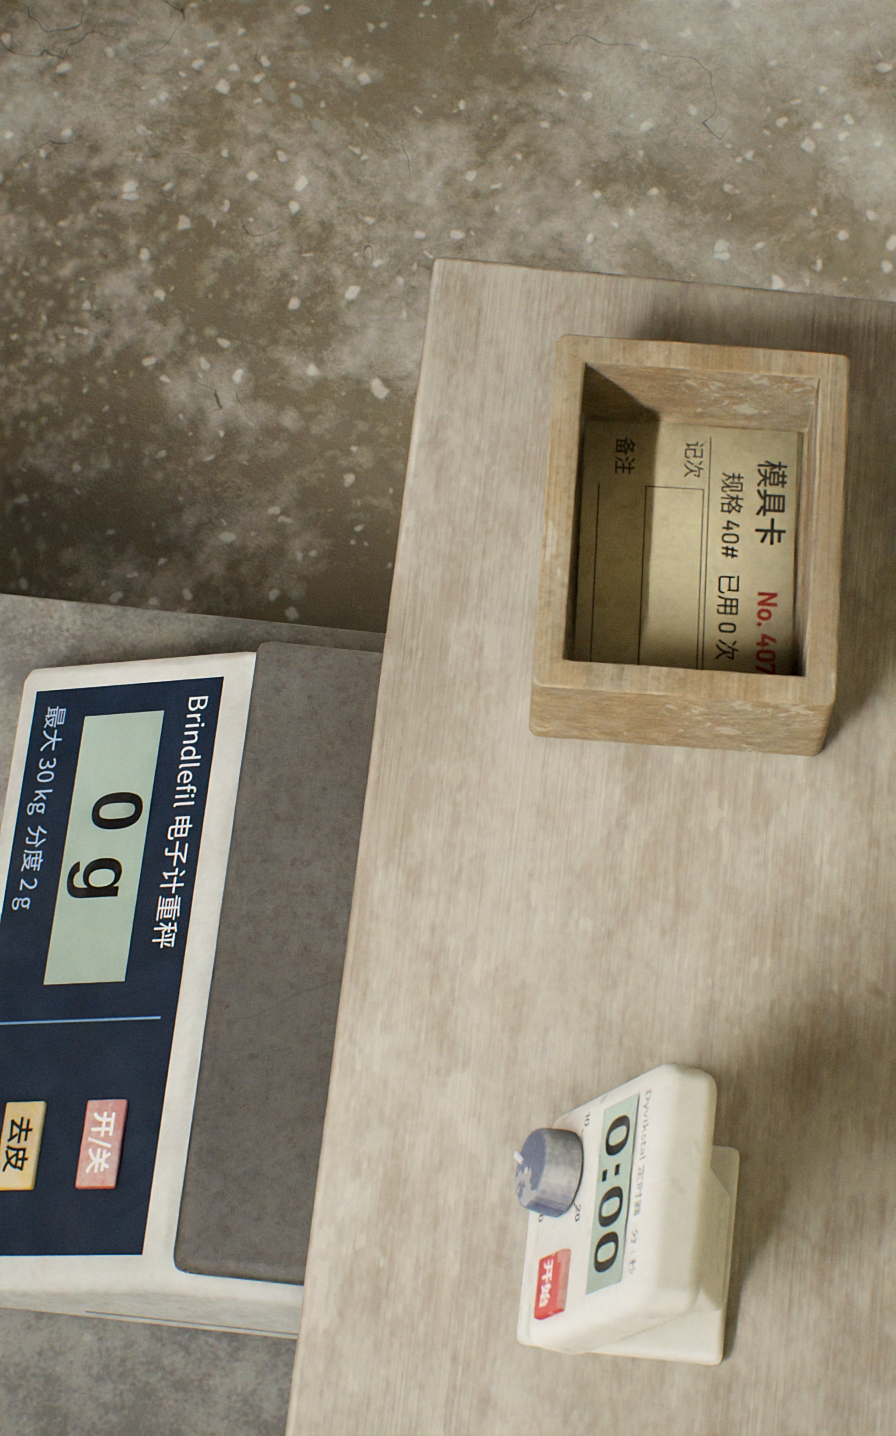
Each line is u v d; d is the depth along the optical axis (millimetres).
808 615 1330
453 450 1403
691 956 1336
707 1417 1280
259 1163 1703
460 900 1342
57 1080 1771
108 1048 1766
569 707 1334
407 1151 1310
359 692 1783
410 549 1389
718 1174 1301
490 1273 1296
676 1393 1282
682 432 1394
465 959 1335
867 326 1423
